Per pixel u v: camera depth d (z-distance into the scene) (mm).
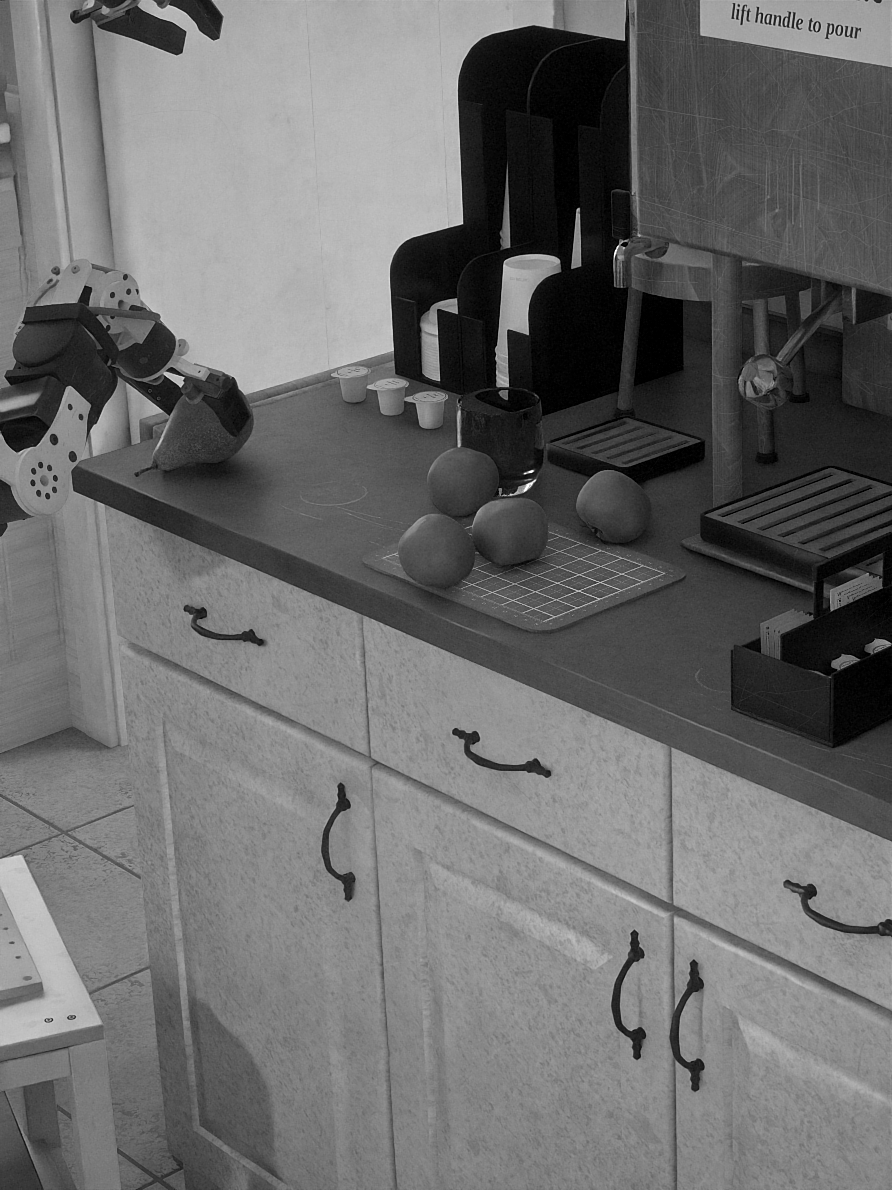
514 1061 2410
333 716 2473
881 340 2458
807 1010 2088
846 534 2283
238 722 2601
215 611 2575
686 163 2212
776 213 2152
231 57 3896
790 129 2115
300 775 2543
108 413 3984
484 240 2840
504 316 2722
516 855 2319
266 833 2620
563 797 2246
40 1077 2522
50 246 3879
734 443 2374
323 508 2498
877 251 2082
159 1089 3285
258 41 3920
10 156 3910
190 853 2743
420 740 2379
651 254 2528
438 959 2457
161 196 3881
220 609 2567
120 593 2701
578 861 2273
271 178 4001
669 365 2808
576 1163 2382
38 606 4149
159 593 2644
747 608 2241
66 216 3854
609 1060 2307
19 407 2361
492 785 2316
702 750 2048
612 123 2662
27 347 2397
